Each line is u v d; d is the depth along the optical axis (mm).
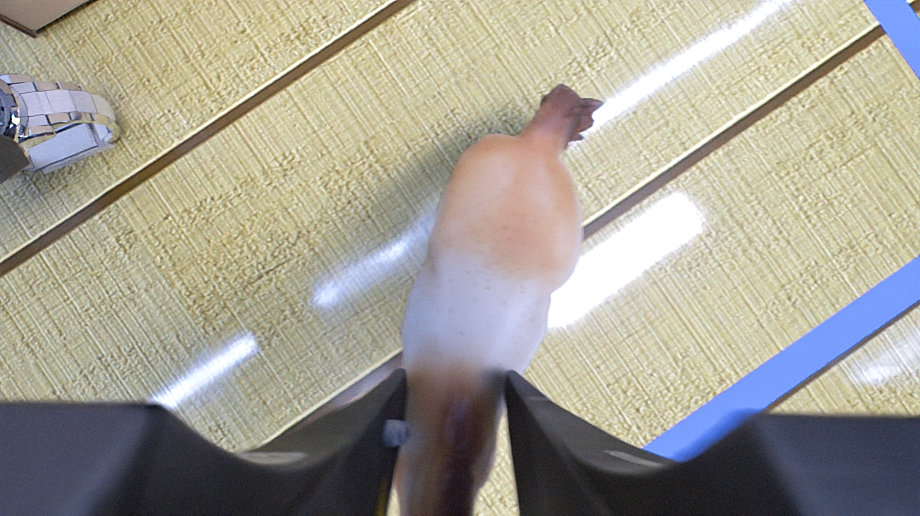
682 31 263
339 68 260
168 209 257
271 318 256
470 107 261
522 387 114
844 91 263
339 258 257
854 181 262
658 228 260
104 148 256
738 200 261
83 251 256
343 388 255
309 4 261
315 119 259
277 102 259
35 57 259
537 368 257
